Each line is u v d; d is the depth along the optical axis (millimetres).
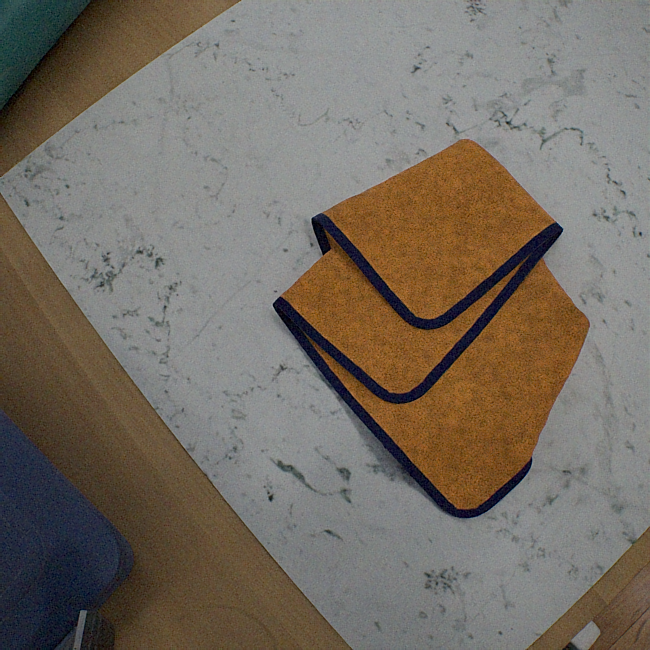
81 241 479
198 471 425
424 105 494
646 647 1159
